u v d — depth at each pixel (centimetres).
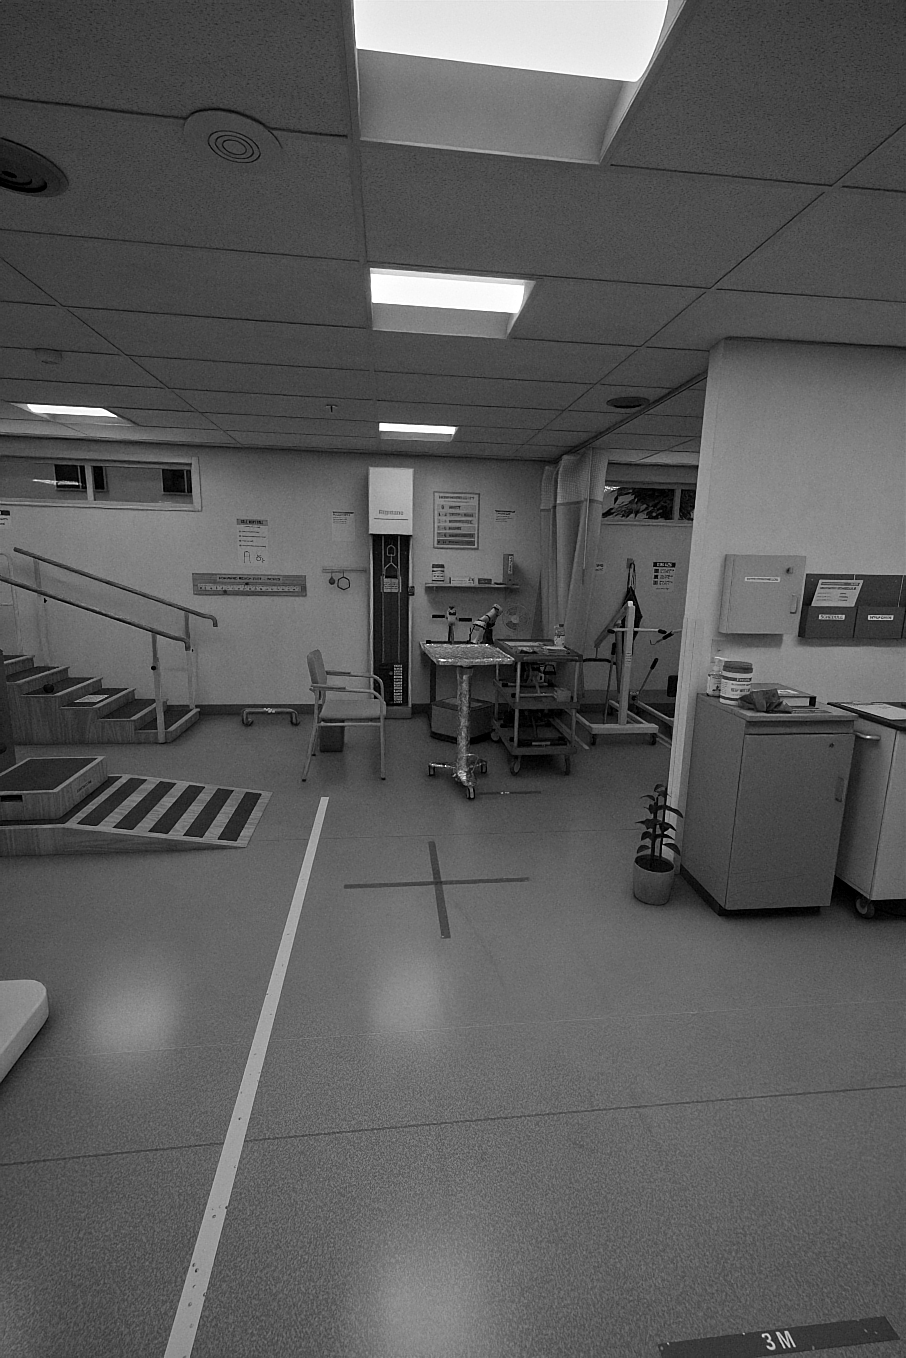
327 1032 205.5
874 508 289.9
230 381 351.3
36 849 320.2
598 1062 195.9
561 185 161.9
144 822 339.5
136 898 282.5
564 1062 195.5
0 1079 182.1
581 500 514.9
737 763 263.2
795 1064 197.4
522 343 278.3
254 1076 187.7
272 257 203.3
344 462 577.6
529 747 458.6
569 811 391.3
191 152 152.5
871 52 119.3
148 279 223.6
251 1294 133.3
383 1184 156.6
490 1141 168.7
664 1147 168.3
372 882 300.4
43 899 280.4
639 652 648.4
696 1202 154.3
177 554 576.3
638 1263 140.7
